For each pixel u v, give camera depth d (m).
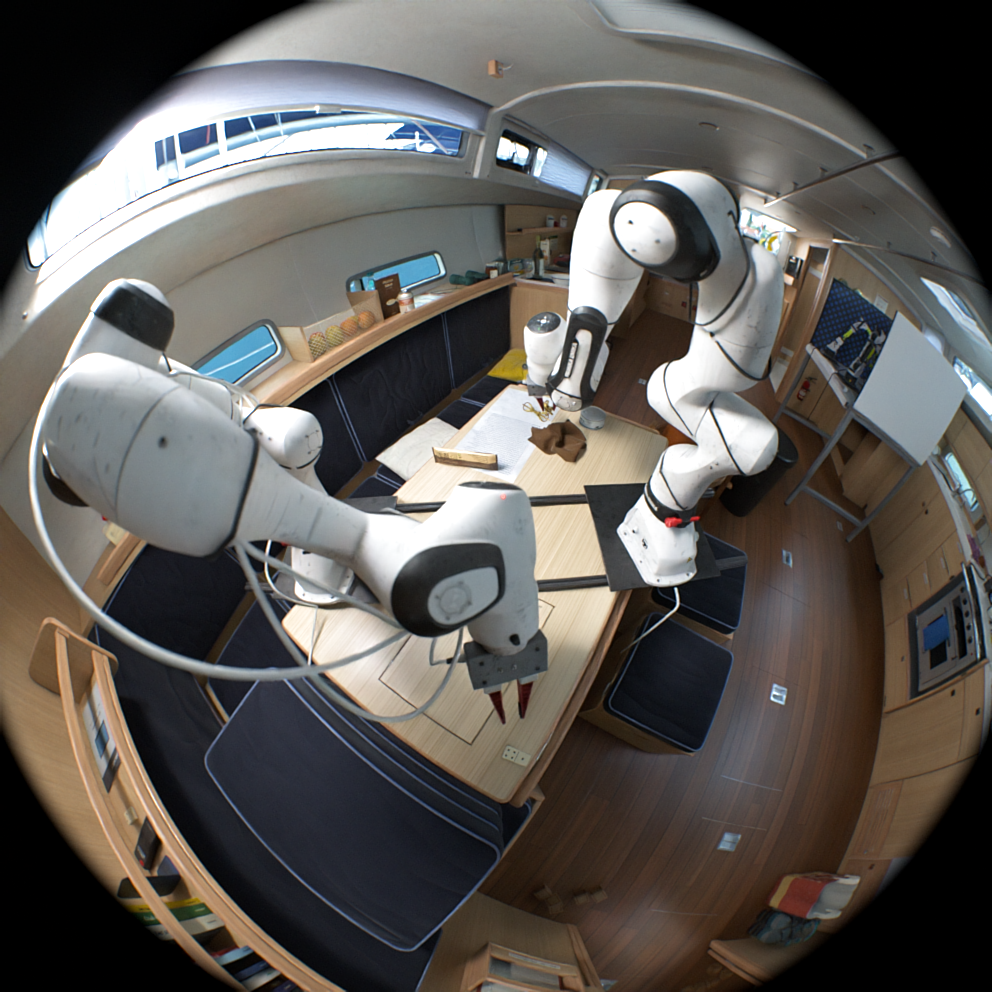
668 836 0.708
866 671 0.875
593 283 0.365
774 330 0.235
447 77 0.311
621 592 0.678
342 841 0.324
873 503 1.434
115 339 0.101
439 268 1.528
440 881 0.294
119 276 0.199
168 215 0.191
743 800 0.721
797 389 2.291
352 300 1.134
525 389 1.136
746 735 0.911
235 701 0.716
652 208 0.178
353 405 1.105
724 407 0.392
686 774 0.869
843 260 1.051
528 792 0.437
